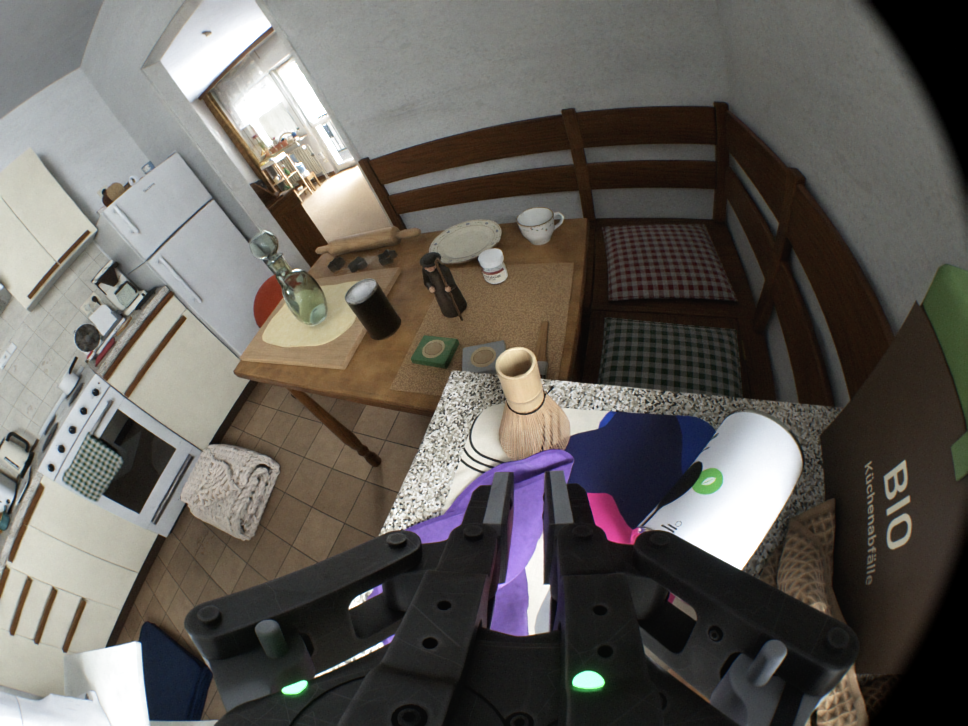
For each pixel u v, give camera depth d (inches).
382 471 55.61
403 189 55.37
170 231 61.25
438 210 56.23
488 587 2.44
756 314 22.37
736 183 23.55
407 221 61.07
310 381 30.10
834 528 3.69
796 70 7.28
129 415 58.18
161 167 56.43
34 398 54.43
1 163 38.00
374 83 40.37
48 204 45.07
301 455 65.62
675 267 30.15
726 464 5.58
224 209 78.40
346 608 2.56
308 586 2.56
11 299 47.93
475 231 33.46
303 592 2.48
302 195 211.54
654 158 32.38
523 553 8.66
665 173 31.98
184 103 55.98
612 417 10.39
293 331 35.31
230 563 55.48
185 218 63.50
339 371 29.19
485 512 3.60
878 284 6.01
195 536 63.55
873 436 3.02
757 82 13.24
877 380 3.08
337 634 2.50
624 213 41.03
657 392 10.09
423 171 49.20
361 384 27.01
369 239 39.39
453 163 45.98
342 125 48.44
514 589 8.38
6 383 48.17
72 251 51.99
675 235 32.65
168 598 55.00
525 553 8.66
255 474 59.77
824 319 12.04
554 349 20.96
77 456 46.88
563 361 20.30
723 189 28.42
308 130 187.93
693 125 25.12
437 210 56.32
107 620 48.88
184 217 63.27
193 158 65.91
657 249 32.68
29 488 39.75
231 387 79.66
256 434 75.76
